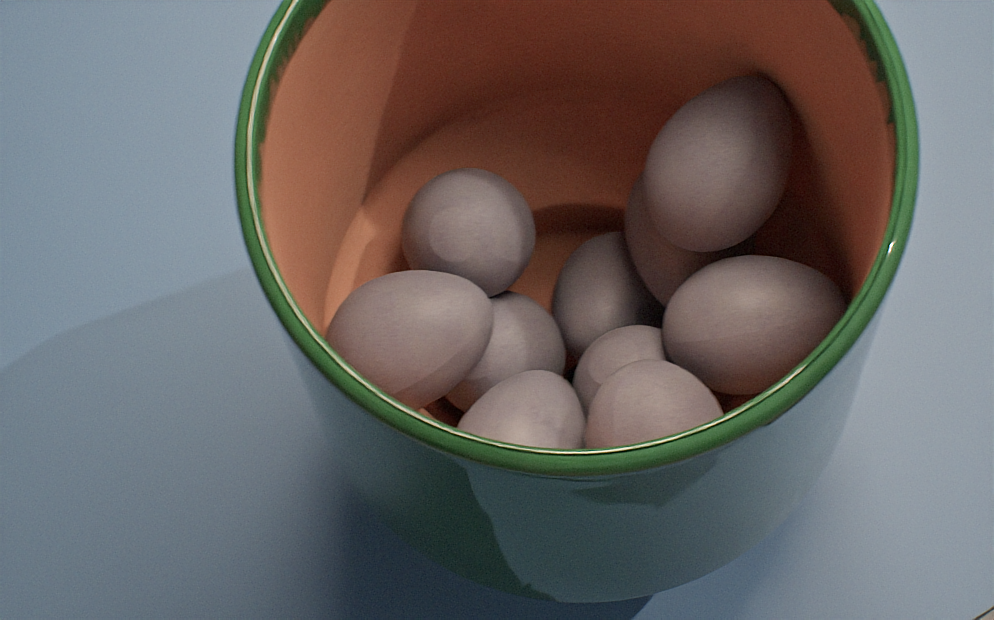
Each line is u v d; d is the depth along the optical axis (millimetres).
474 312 916
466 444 740
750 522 882
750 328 898
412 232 946
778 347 900
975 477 1038
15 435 1066
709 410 886
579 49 968
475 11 917
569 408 926
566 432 917
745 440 750
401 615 1027
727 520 854
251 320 1082
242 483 1053
